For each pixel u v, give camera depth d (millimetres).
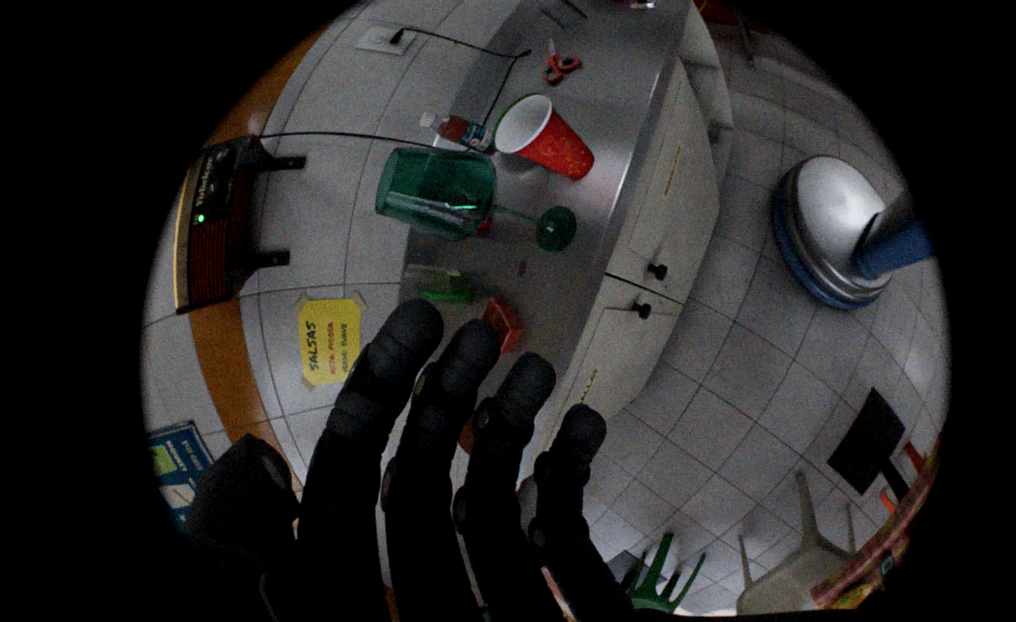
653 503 1201
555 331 326
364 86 155
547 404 377
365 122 219
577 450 88
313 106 112
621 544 1374
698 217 521
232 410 232
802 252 471
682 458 1074
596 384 526
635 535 1297
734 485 894
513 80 281
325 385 443
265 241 204
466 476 92
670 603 727
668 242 436
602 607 56
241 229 130
